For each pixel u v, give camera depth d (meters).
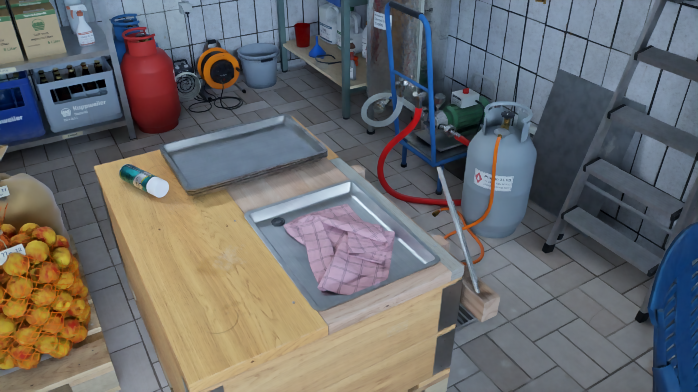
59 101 3.282
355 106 3.865
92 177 3.136
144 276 1.617
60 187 3.053
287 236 1.819
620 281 2.444
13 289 1.687
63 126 3.284
